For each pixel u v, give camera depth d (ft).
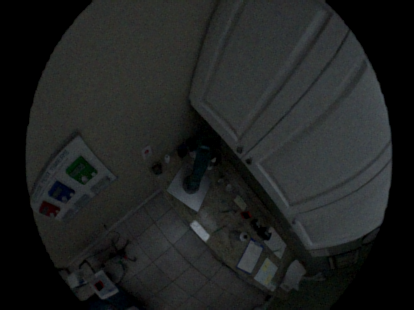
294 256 2.915
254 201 3.499
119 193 2.396
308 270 2.595
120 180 2.100
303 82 0.644
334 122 0.555
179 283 3.449
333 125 0.575
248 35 0.723
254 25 0.607
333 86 0.419
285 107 0.906
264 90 0.981
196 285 3.615
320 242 1.034
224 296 3.502
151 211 4.793
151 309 1.931
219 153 3.643
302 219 1.254
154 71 1.081
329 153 0.701
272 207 3.083
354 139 0.396
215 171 3.586
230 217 3.054
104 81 0.657
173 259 4.045
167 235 4.538
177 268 3.864
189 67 1.423
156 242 4.184
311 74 0.543
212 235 2.660
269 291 1.980
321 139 0.735
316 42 0.313
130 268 2.969
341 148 0.563
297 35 0.409
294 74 0.669
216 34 0.913
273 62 0.749
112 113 1.017
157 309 2.070
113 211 2.691
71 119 0.509
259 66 0.870
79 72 0.326
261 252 2.747
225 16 0.687
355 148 0.404
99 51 0.377
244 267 2.384
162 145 2.612
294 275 2.214
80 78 0.377
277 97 0.918
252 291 3.866
